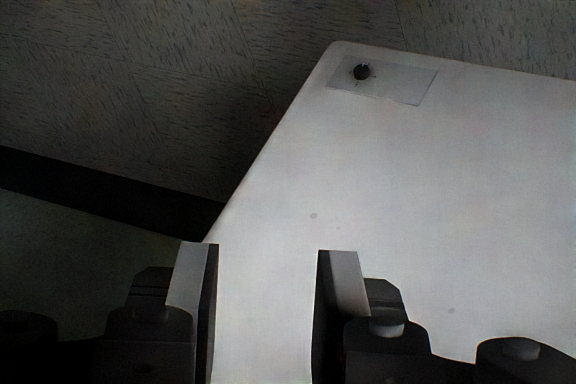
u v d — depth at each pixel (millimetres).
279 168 1686
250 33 1995
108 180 2613
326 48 1930
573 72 1706
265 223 1626
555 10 1632
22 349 159
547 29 1666
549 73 1731
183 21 2059
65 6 2198
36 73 2437
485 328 1433
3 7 2303
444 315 1459
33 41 2347
